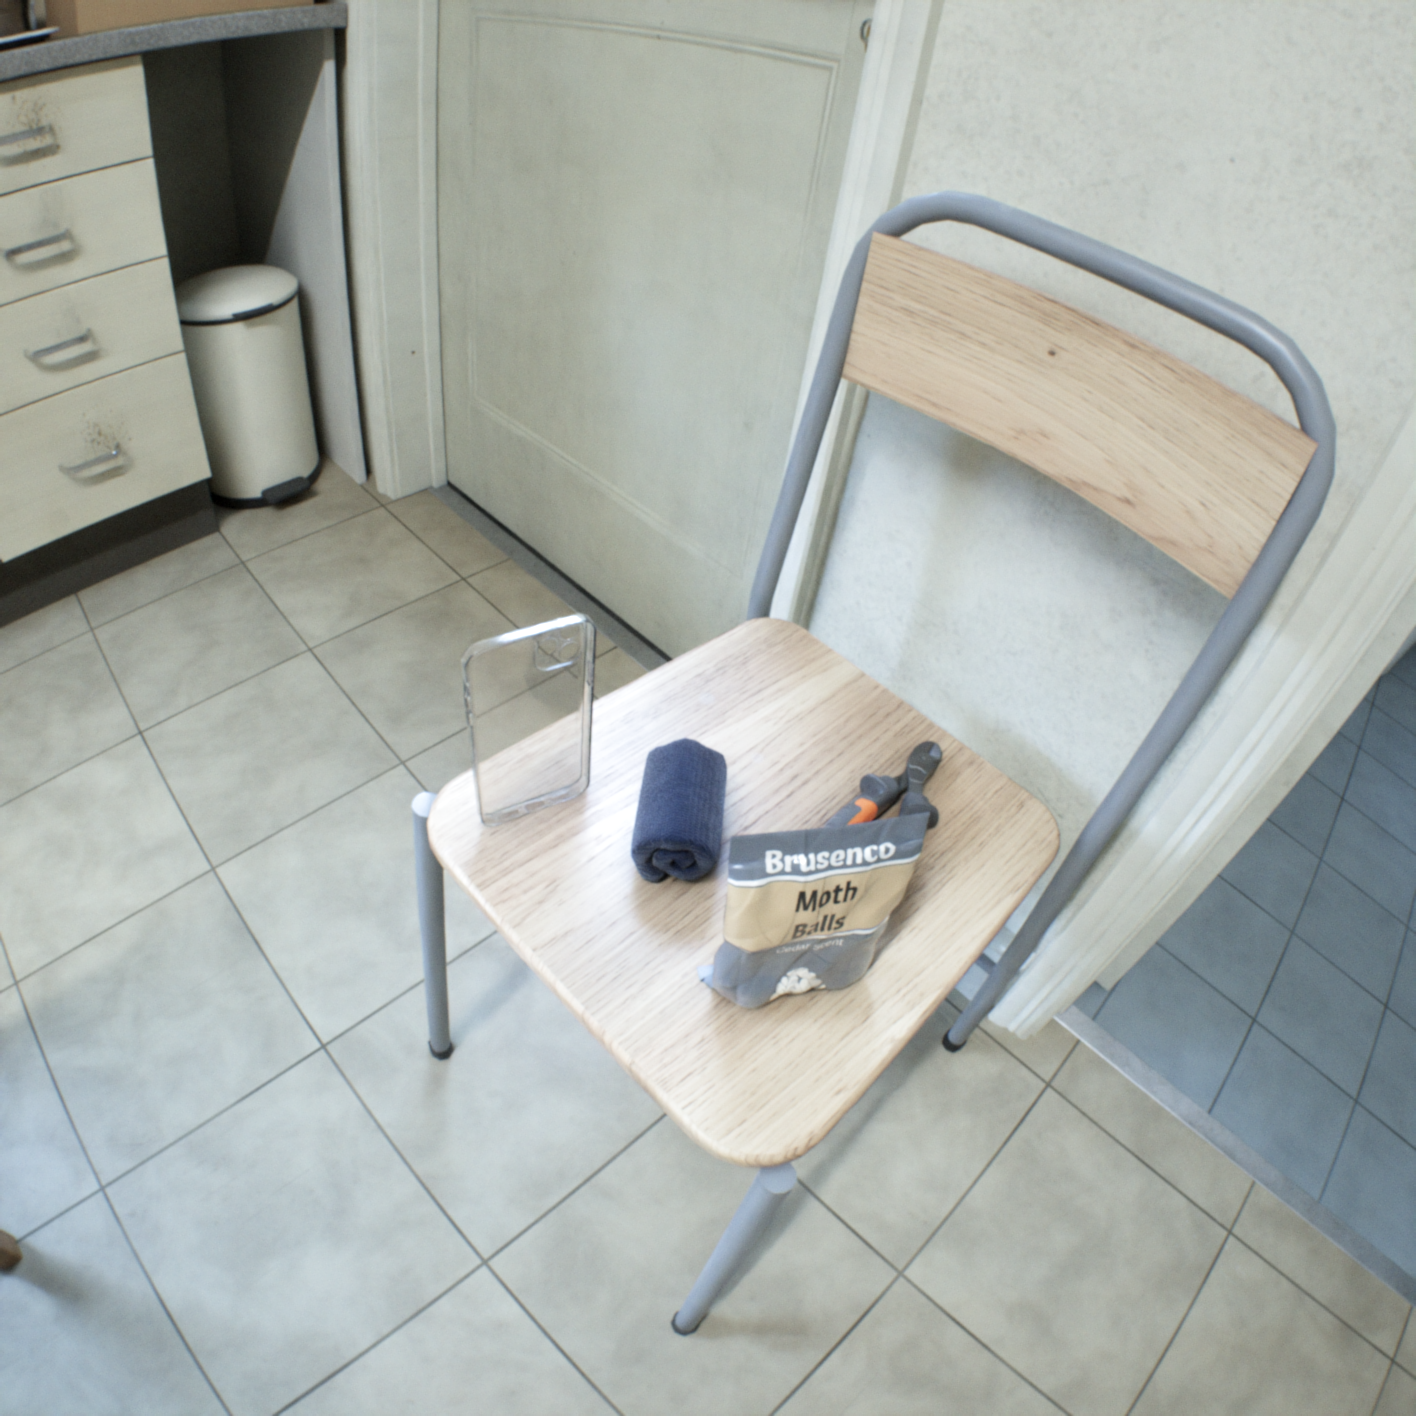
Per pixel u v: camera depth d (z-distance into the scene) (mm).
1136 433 519
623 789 613
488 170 1176
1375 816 1335
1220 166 463
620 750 639
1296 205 440
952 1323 735
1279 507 457
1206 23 418
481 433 1510
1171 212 504
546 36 965
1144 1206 832
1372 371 454
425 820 588
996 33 520
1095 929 826
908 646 874
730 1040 488
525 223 1173
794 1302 743
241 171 1484
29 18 882
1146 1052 978
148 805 1054
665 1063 473
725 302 983
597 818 592
